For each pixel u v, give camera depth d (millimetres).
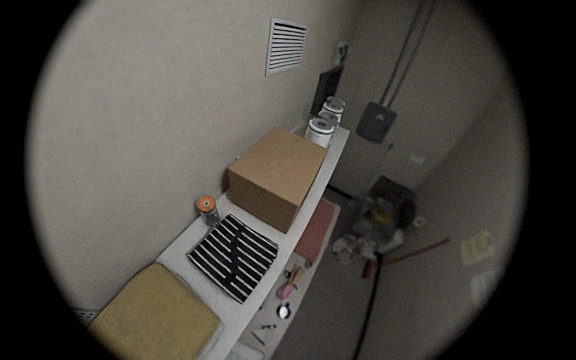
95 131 196
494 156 896
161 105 292
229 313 363
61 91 132
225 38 342
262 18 402
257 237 475
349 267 2024
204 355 263
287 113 918
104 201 247
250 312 373
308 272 1186
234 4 305
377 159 2243
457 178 1302
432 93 1423
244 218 590
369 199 2653
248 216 598
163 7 196
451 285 817
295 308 980
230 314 361
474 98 1171
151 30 202
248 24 375
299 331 1420
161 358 189
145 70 230
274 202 473
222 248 436
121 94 213
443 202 1387
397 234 1760
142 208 343
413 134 1779
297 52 657
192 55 296
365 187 2456
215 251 425
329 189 3041
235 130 567
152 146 312
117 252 303
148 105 266
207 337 258
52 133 139
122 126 237
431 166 1826
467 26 896
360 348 1226
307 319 1522
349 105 2055
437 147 1670
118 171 259
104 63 168
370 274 1953
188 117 368
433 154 1740
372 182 2490
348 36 1377
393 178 2248
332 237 2348
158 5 188
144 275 292
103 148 218
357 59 1685
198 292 388
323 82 1782
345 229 2466
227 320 348
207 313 283
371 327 1332
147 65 229
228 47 365
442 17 986
